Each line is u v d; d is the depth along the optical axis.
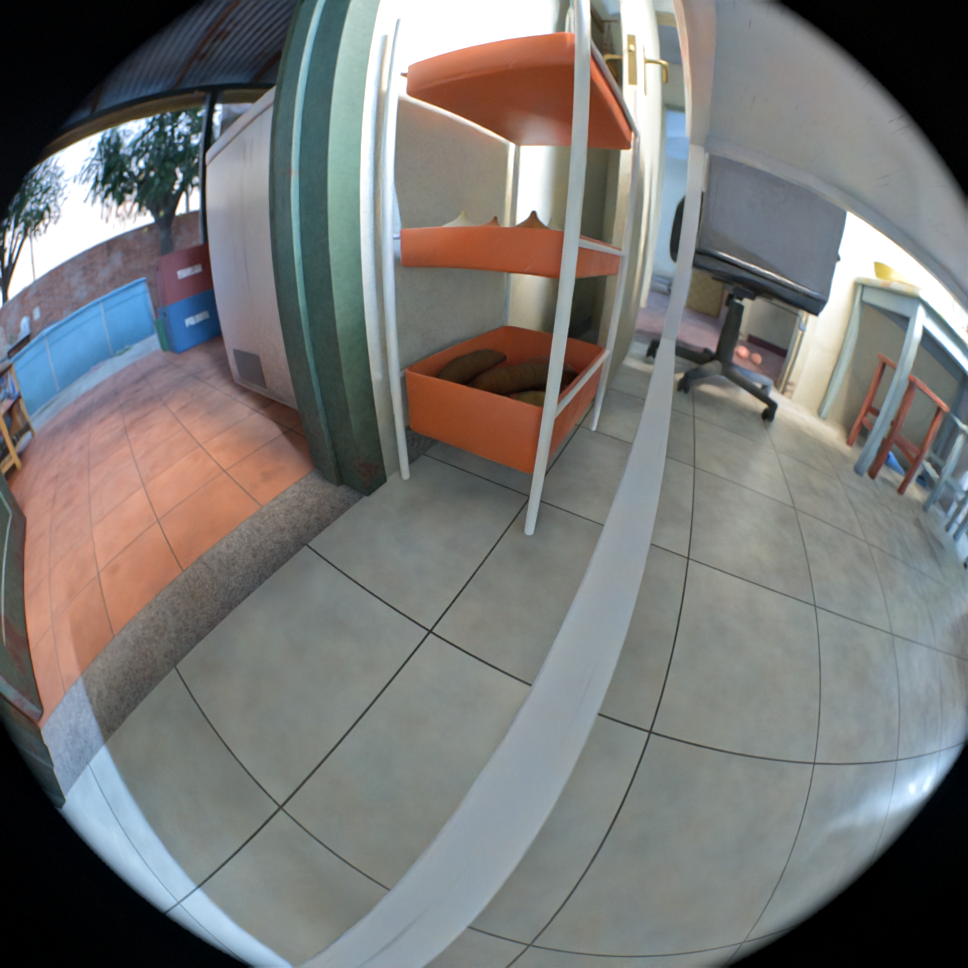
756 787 0.188
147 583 0.360
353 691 0.319
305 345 0.431
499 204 0.597
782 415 1.041
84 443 0.674
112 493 0.505
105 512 0.453
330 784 0.224
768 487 0.658
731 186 0.569
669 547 0.516
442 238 0.356
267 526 0.506
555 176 0.748
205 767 0.186
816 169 0.276
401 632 0.390
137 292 1.990
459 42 0.250
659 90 0.665
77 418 0.856
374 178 0.333
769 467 0.729
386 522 0.538
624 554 0.231
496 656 0.373
